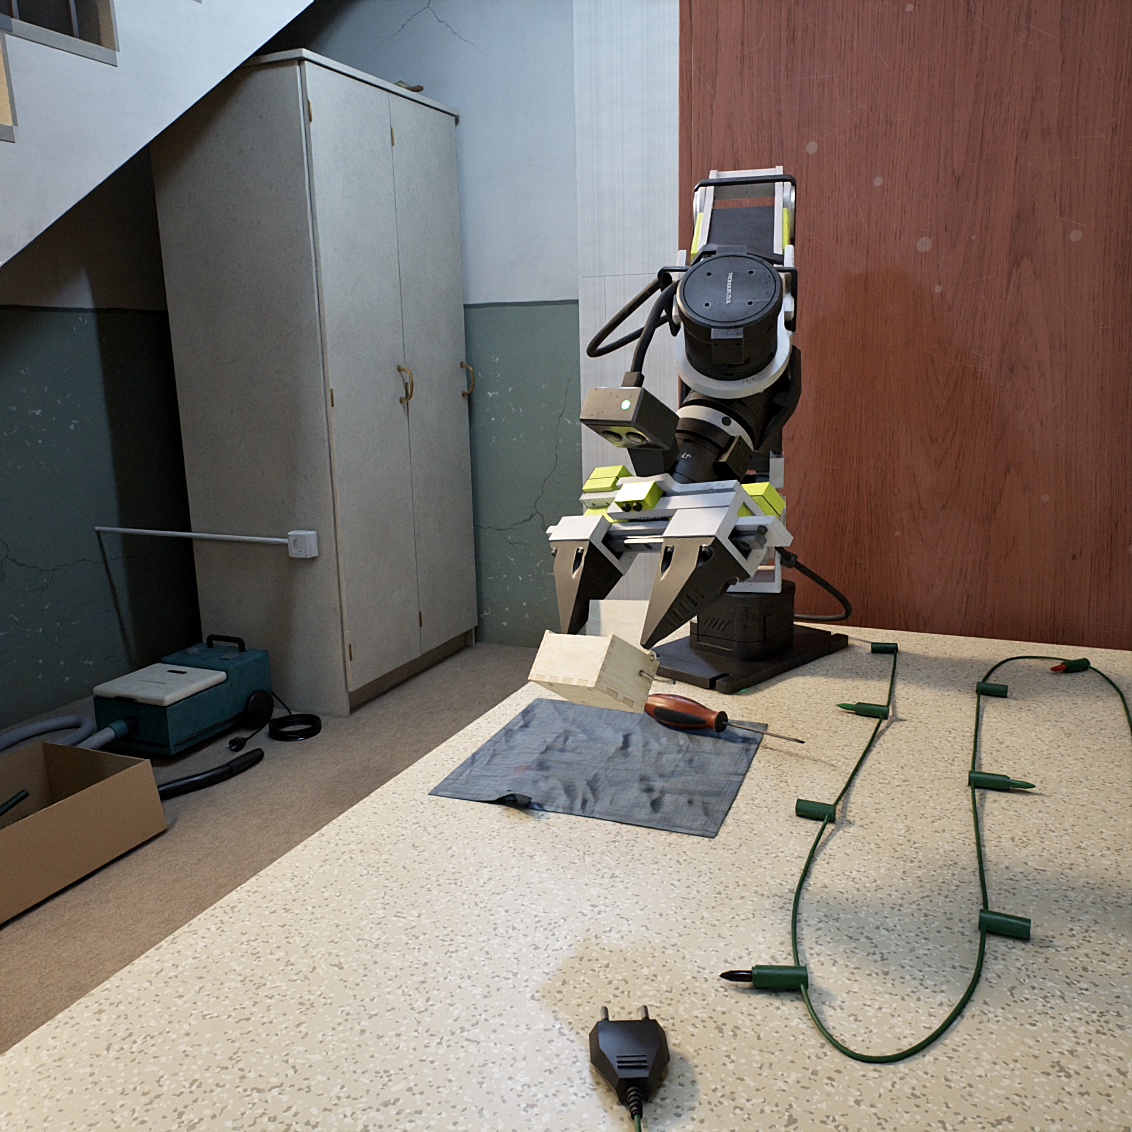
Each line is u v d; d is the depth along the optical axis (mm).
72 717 2979
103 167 2056
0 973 1818
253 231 2791
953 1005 499
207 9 2284
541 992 516
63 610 3157
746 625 989
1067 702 898
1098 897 591
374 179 2932
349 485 2909
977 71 1037
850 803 714
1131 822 679
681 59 1161
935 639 1091
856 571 1183
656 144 3039
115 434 3294
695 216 868
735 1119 430
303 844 676
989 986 513
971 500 1117
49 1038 494
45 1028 502
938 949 544
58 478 3112
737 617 991
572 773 771
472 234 3421
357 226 2872
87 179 2024
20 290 2963
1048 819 685
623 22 3009
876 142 1086
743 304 596
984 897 584
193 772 2647
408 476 3185
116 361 3281
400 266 3076
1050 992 508
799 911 582
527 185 3307
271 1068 468
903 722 860
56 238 3061
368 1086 455
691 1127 426
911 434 1129
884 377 1129
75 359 3142
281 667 3063
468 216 3414
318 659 2998
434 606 3377
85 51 2004
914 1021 488
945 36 1042
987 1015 492
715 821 690
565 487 3465
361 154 2870
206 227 2852
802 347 1158
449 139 3287
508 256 3383
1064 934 556
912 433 1128
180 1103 449
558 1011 501
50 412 3074
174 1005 515
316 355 2788
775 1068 459
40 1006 1723
